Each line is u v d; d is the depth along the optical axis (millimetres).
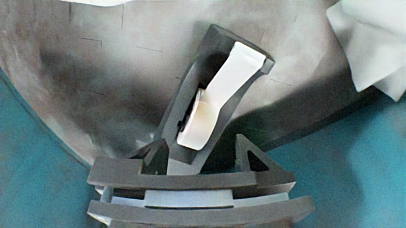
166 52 167
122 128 231
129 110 212
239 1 134
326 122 206
